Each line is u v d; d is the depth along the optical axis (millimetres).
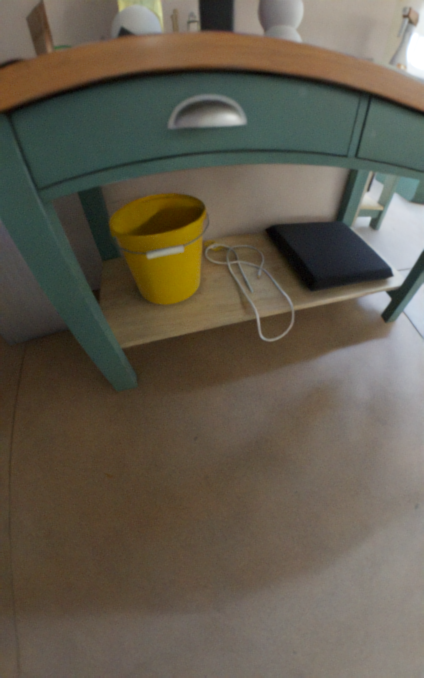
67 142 217
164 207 652
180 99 212
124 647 310
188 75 190
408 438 575
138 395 714
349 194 837
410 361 731
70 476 567
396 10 304
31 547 438
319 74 179
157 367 769
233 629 341
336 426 628
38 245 307
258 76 200
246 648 310
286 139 274
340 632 306
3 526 459
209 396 706
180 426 656
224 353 791
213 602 385
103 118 209
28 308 750
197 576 425
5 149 190
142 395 714
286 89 215
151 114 220
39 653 273
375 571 380
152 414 678
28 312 761
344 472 549
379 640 274
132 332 639
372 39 381
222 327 853
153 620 356
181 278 621
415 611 294
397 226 1347
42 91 145
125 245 530
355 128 264
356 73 175
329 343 796
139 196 744
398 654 245
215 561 447
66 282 376
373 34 368
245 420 659
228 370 754
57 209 686
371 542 427
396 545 407
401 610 305
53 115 186
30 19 211
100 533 483
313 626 326
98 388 729
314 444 604
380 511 470
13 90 133
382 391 676
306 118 250
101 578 413
